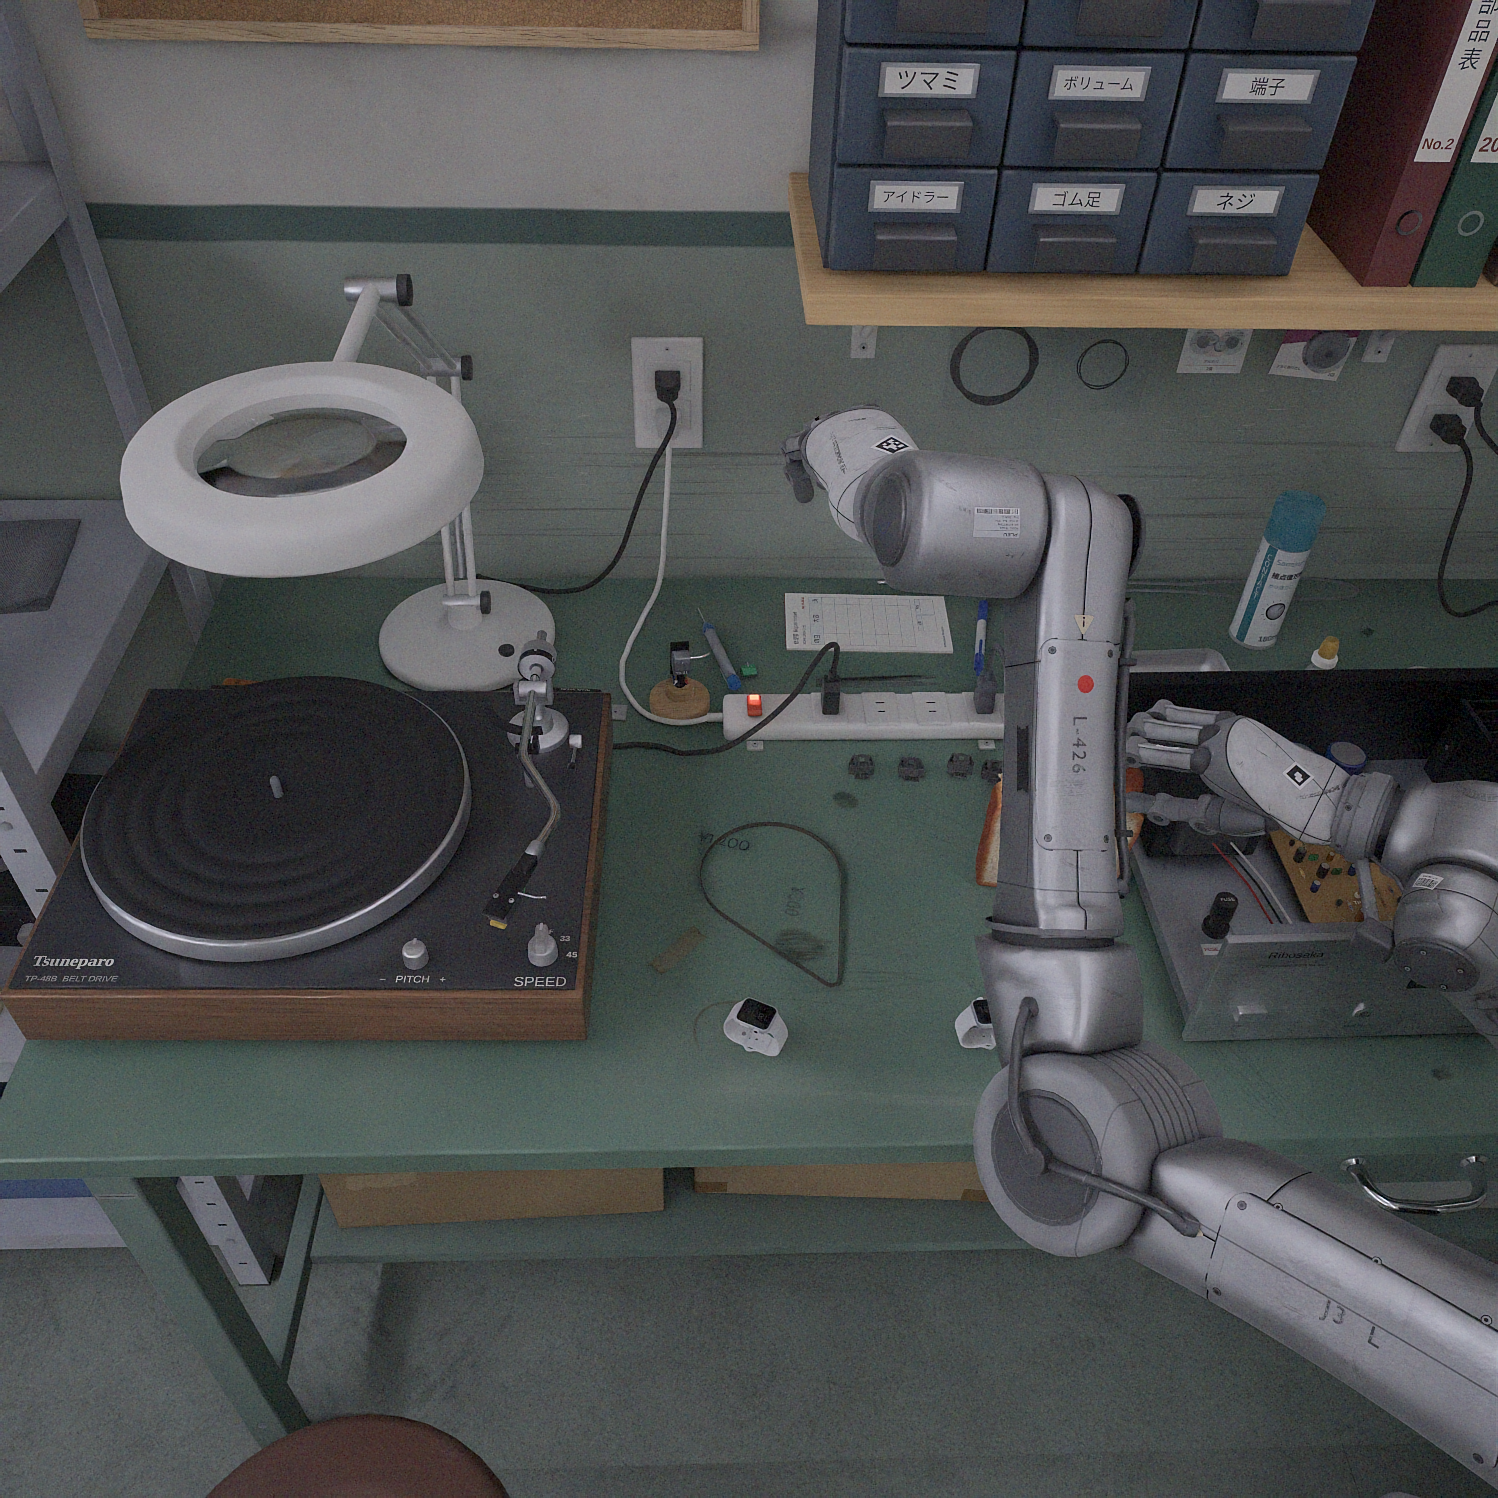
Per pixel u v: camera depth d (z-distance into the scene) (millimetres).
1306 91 903
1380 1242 567
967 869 1146
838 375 1296
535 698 1098
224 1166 938
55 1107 954
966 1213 1550
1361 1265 563
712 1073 989
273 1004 947
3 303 1216
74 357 1255
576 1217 1534
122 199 1155
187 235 1178
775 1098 975
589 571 1450
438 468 753
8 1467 1470
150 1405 1521
